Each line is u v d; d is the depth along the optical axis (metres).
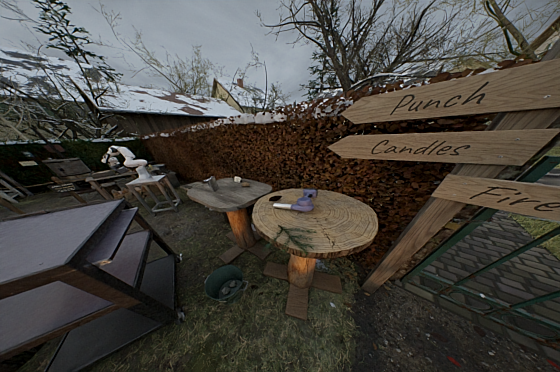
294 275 1.052
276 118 1.111
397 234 1.001
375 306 0.998
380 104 0.530
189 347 0.845
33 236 0.587
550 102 0.321
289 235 0.521
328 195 0.857
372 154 0.565
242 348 0.831
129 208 0.982
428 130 0.657
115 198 2.305
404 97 0.478
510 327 0.805
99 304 0.607
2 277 0.408
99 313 0.580
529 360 0.740
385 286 1.119
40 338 0.508
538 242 0.588
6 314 0.587
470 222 0.665
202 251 1.559
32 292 0.670
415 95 0.459
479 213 0.655
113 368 0.781
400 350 0.794
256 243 1.582
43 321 0.557
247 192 1.047
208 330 0.916
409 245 0.707
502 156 0.397
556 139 0.447
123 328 0.824
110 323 0.850
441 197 0.526
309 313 0.977
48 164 3.219
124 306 0.623
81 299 0.630
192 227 1.990
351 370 0.736
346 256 1.404
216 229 1.913
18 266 0.443
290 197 0.856
